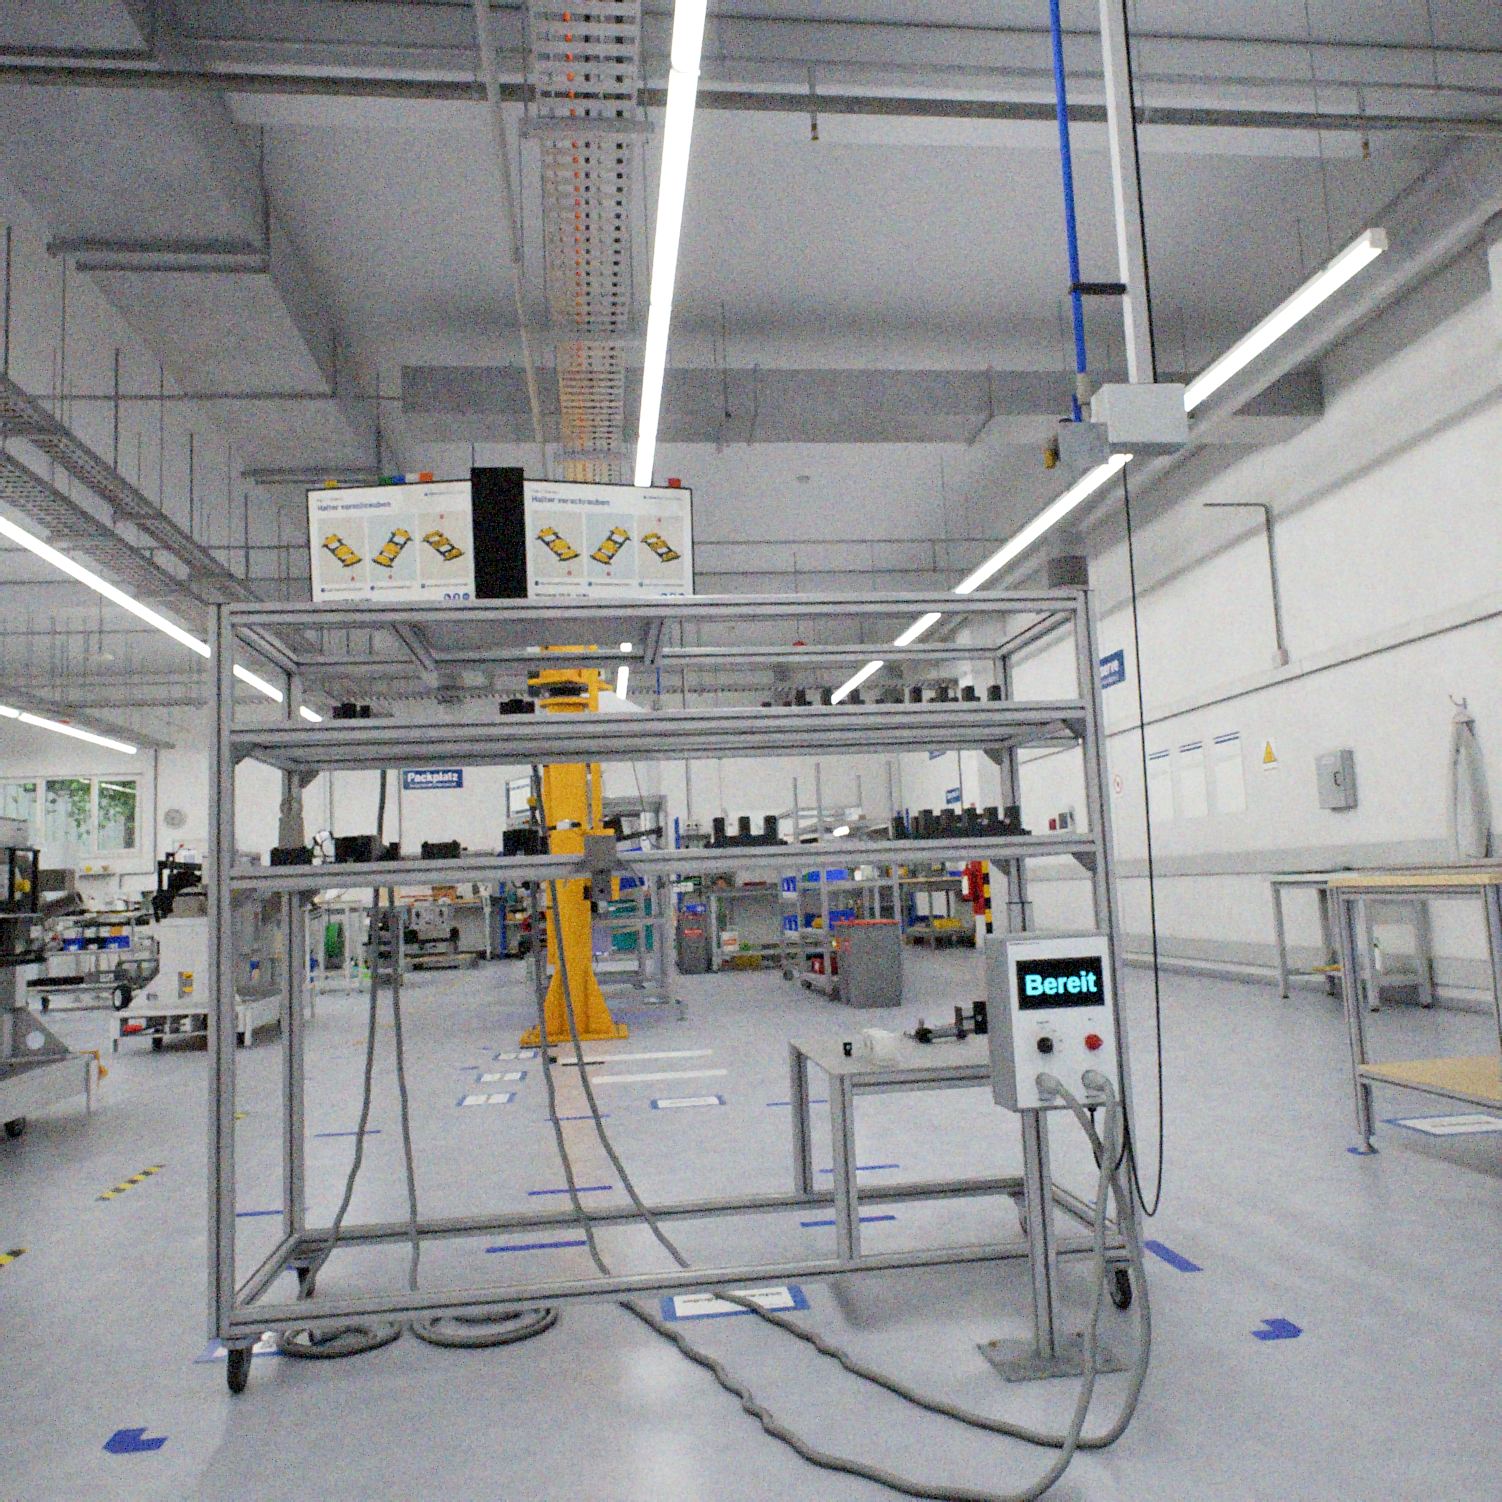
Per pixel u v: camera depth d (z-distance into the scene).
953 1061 2.593
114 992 11.837
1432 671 7.316
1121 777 11.692
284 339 6.534
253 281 5.918
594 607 2.563
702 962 13.355
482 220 6.783
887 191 6.681
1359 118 4.713
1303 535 8.594
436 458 10.383
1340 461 8.145
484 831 19.322
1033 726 2.903
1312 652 8.530
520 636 2.901
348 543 2.887
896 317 8.178
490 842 19.315
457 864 2.459
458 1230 2.922
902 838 2.834
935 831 2.587
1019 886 3.185
